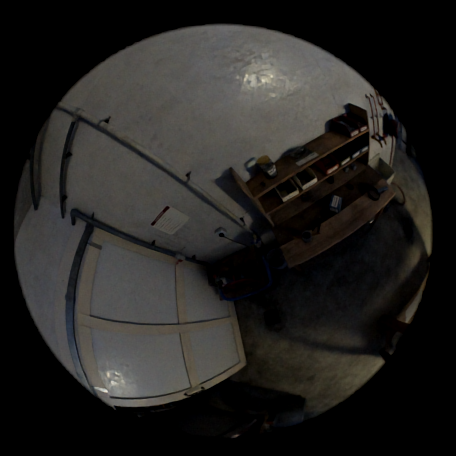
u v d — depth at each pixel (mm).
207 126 494
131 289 847
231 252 1639
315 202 818
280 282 1527
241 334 1500
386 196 369
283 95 350
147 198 770
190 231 1148
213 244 1400
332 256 1198
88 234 688
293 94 333
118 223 876
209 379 726
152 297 967
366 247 891
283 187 818
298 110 414
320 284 1176
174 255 1286
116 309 643
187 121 453
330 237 667
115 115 290
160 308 963
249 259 1336
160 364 585
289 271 1510
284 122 491
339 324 781
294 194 733
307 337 960
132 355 484
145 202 792
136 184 663
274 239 1570
